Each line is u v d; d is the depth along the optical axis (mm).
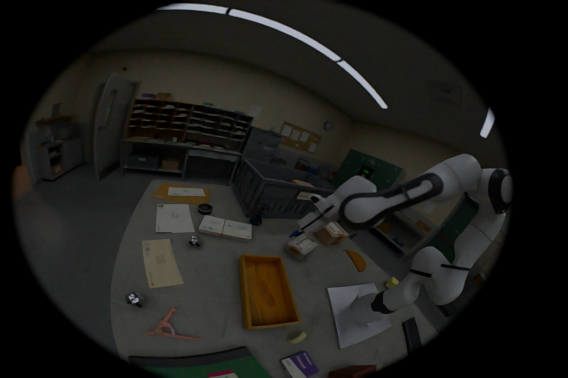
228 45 1041
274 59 1407
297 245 577
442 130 1005
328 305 332
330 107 2917
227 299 306
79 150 1270
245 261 469
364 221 236
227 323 223
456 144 931
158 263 338
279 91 2334
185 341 125
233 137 2724
